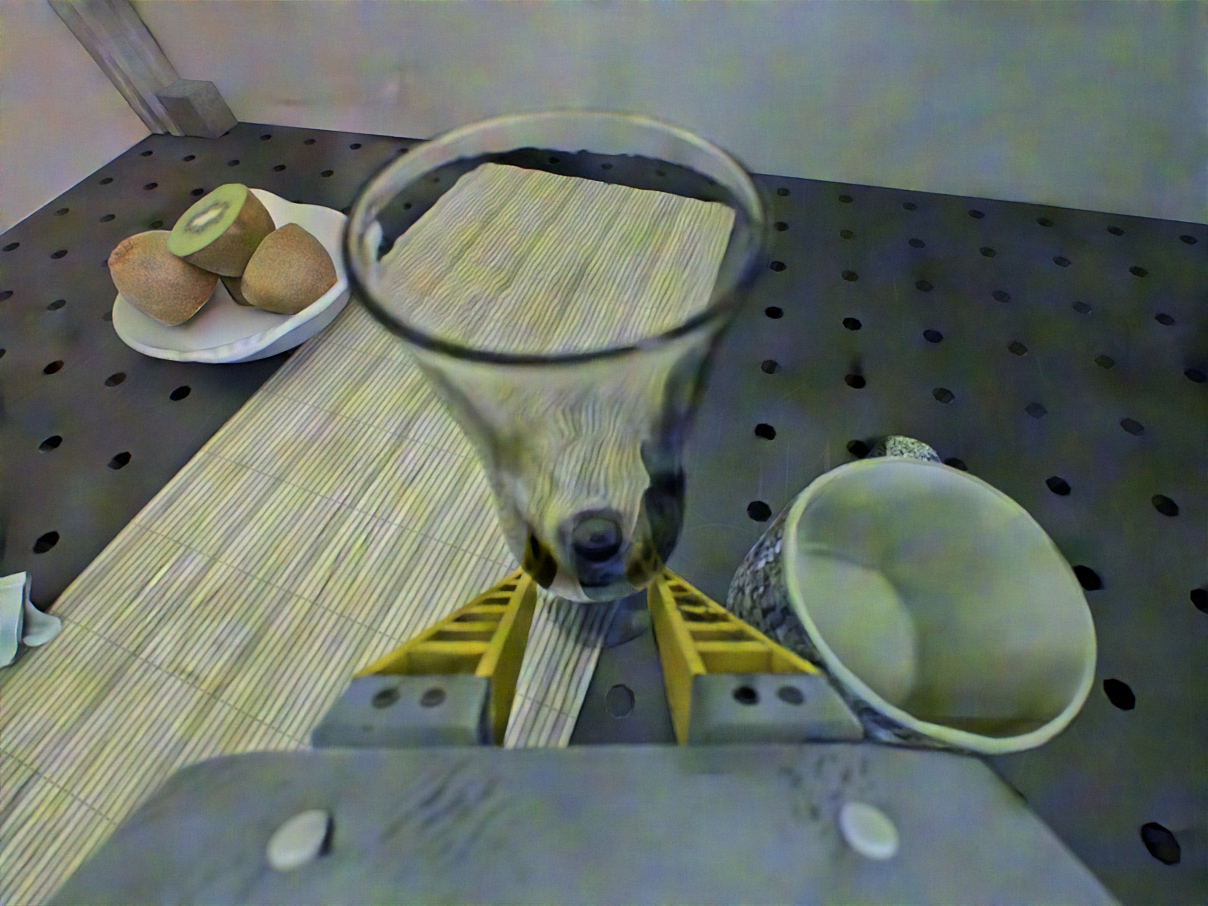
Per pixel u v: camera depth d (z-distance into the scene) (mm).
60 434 258
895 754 61
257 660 191
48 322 308
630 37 327
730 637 101
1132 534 215
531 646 192
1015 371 268
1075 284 307
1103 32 271
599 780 56
